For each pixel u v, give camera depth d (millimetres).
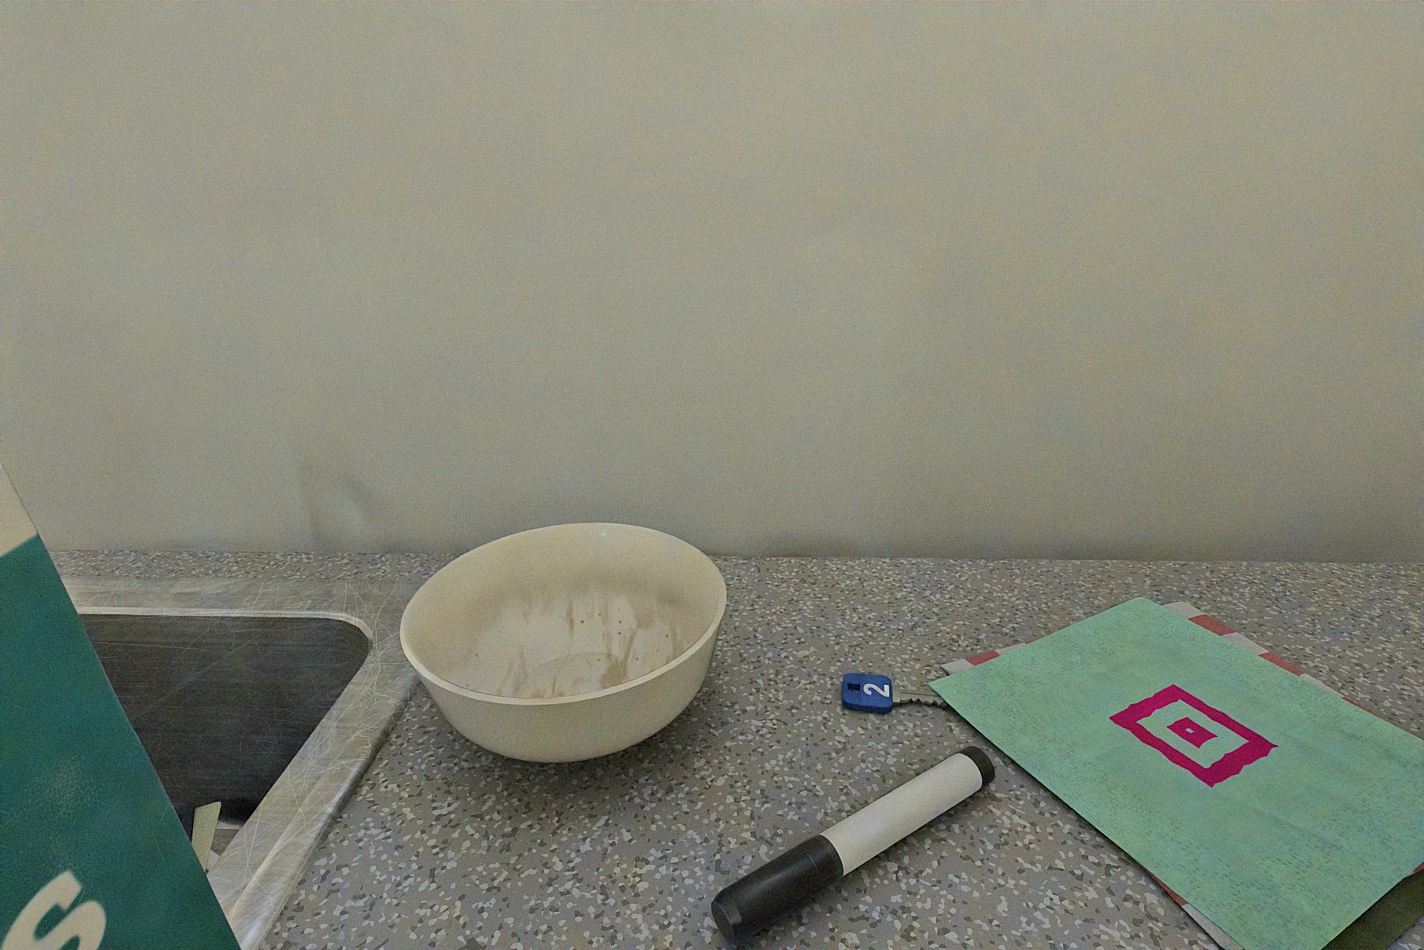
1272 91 418
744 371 502
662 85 429
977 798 324
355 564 518
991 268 466
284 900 288
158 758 518
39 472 560
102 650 484
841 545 559
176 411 533
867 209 454
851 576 487
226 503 565
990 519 544
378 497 557
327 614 463
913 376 499
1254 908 272
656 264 474
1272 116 423
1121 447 515
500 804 328
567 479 544
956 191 447
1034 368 493
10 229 481
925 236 459
